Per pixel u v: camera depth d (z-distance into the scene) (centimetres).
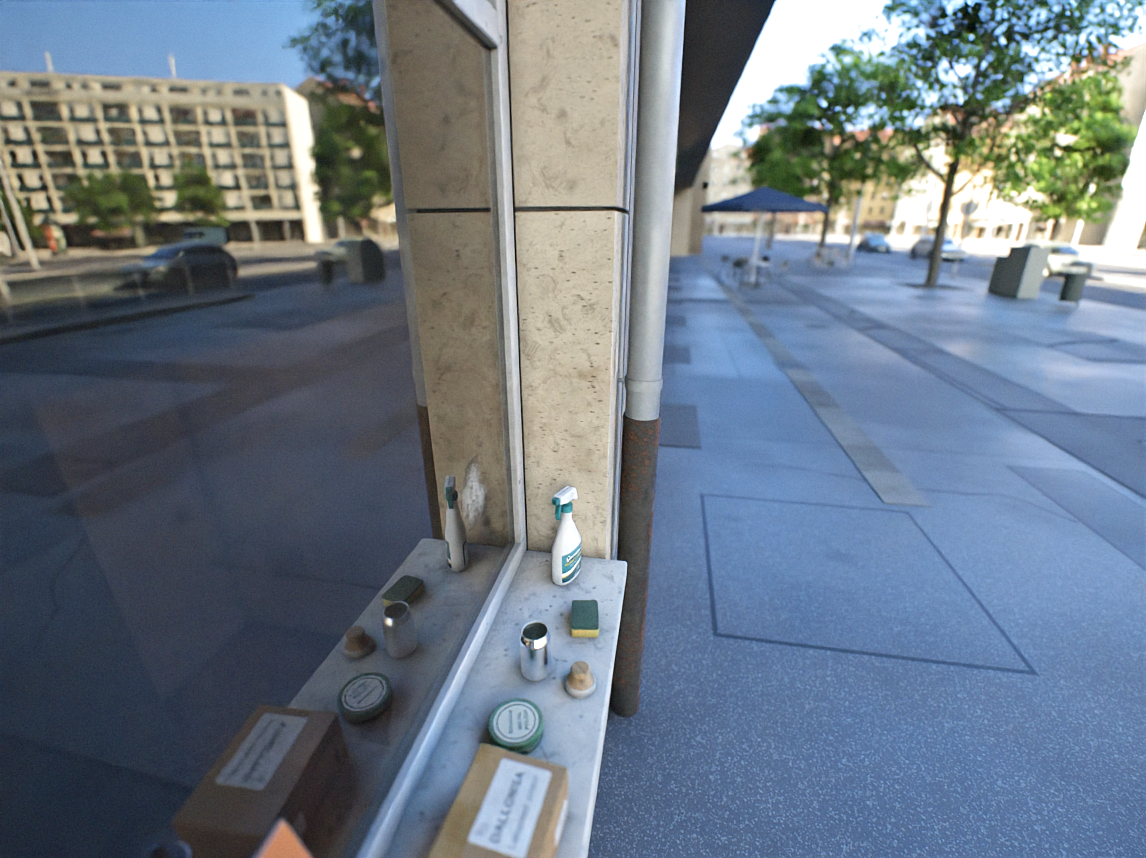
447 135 95.3
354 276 70.5
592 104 103.8
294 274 59.0
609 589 132.5
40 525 110.6
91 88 36.3
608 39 99.0
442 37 90.0
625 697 183.2
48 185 34.3
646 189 120.4
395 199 79.3
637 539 156.9
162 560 186.9
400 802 78.9
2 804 104.9
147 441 178.3
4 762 105.2
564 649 113.5
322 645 218.4
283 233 56.8
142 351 41.2
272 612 225.9
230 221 49.6
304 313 60.1
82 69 35.6
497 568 132.1
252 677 201.9
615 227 112.2
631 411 143.0
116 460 167.9
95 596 123.3
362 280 72.4
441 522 187.4
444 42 90.9
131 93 39.2
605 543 144.1
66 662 117.2
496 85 100.7
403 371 166.8
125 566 173.1
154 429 180.6
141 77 39.8
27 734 109.5
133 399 172.3
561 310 121.4
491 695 102.2
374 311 160.7
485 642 115.5
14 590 106.2
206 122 46.0
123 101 38.6
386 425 176.1
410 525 190.9
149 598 182.5
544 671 104.4
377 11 70.3
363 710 188.5
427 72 85.8
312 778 164.2
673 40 108.7
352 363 169.4
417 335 161.0
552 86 104.0
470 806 71.8
